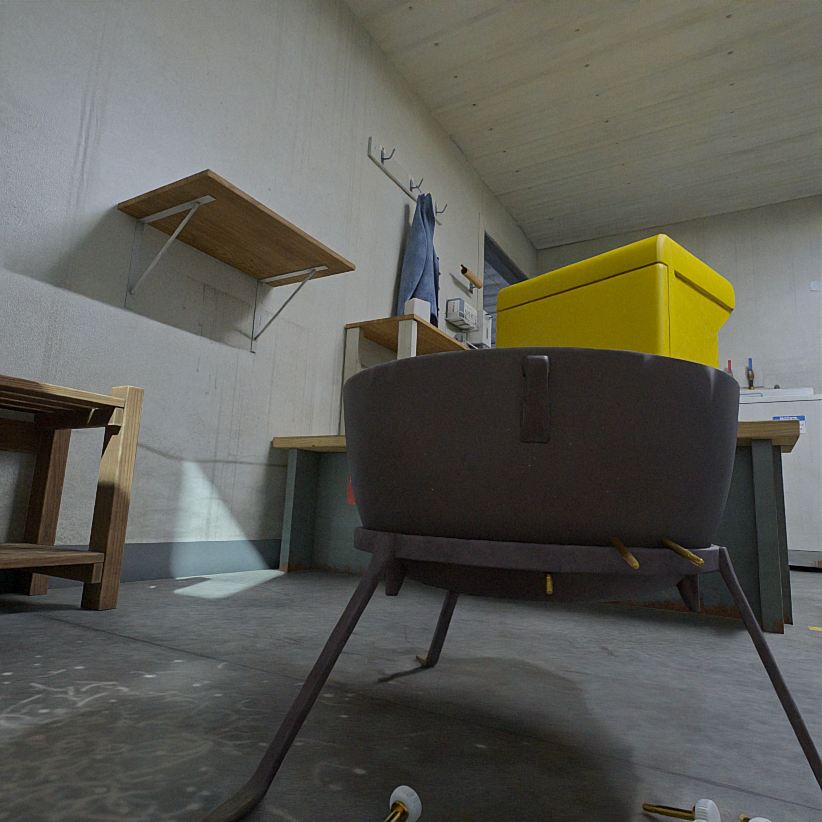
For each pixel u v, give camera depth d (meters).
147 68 1.640
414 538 0.480
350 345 2.366
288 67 2.170
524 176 3.761
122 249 1.544
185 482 1.680
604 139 3.358
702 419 0.464
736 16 2.506
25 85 1.351
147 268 1.607
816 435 2.952
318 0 2.354
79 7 1.475
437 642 0.811
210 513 1.752
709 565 0.479
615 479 0.436
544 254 4.744
